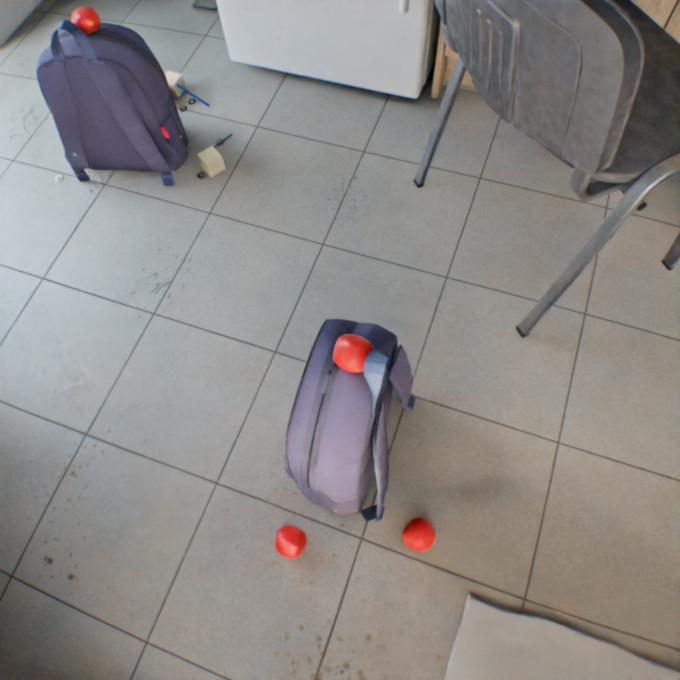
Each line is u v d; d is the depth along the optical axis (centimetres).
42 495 123.7
